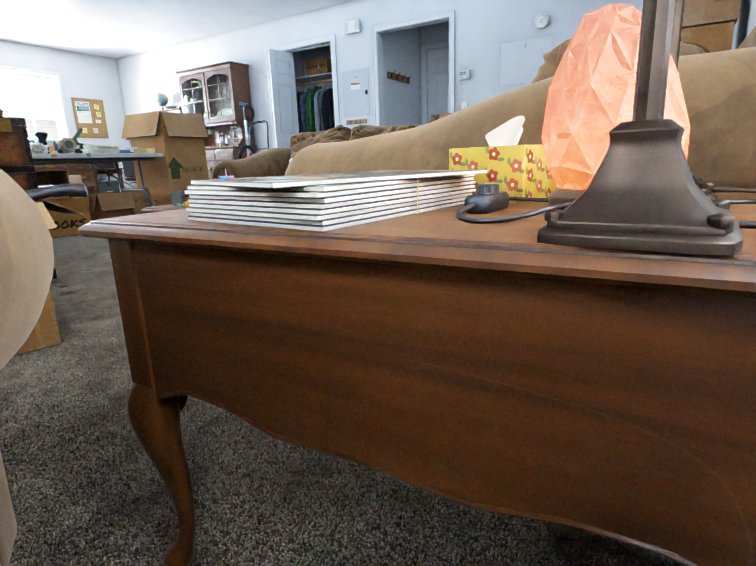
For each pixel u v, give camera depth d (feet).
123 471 3.078
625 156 0.989
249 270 1.549
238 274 1.581
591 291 1.016
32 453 3.306
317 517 2.597
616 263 0.905
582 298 1.029
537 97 2.536
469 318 1.179
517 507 1.228
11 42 22.168
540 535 2.417
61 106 24.228
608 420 1.058
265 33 20.817
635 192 0.965
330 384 1.475
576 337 1.054
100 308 6.719
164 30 21.355
